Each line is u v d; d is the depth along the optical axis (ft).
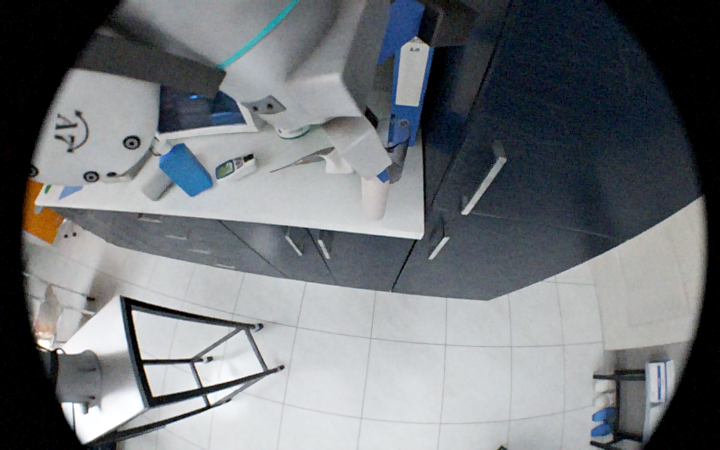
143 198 1.730
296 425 3.266
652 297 2.543
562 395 3.242
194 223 2.098
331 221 1.568
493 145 0.837
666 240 2.342
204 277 4.414
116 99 0.191
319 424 3.287
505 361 3.654
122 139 0.246
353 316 4.100
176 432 2.993
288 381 3.596
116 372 1.034
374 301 4.218
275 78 0.322
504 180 1.039
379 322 4.049
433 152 1.463
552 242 1.531
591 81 0.473
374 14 0.321
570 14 0.326
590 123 0.612
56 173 0.186
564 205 1.103
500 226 1.451
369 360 3.765
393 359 3.766
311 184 1.712
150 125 0.271
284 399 3.458
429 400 3.442
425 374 3.639
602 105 0.527
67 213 2.473
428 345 3.854
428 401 3.435
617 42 0.317
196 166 1.494
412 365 3.713
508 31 0.450
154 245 3.377
